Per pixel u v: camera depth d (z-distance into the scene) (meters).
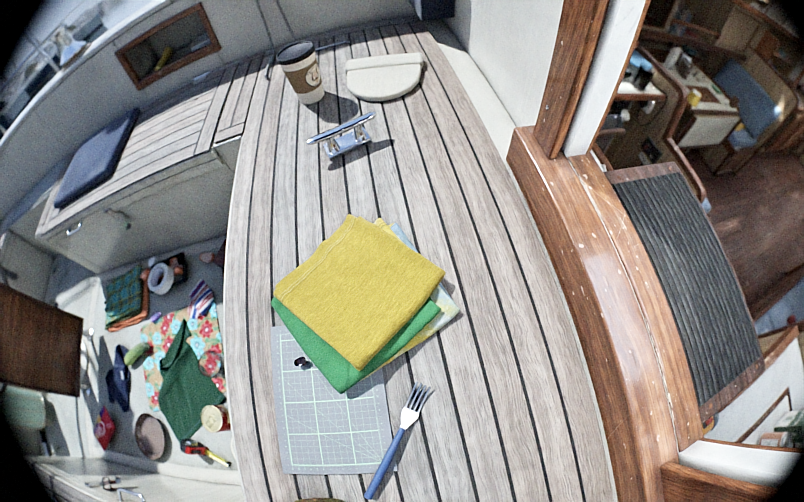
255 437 0.379
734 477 0.145
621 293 0.357
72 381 0.665
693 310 0.343
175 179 0.708
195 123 0.734
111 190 0.662
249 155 0.636
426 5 0.721
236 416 0.394
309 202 0.560
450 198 0.541
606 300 0.355
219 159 0.711
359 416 0.390
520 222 0.510
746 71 1.356
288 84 0.752
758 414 0.446
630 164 1.444
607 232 0.403
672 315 0.348
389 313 0.421
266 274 0.501
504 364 0.412
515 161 0.530
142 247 0.960
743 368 0.287
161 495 0.457
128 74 0.742
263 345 0.446
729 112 1.323
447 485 0.340
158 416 0.743
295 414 0.393
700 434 0.251
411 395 0.399
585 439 0.348
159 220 0.859
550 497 0.315
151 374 0.808
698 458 0.211
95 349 0.852
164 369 0.810
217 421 0.655
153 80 0.813
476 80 0.704
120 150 0.735
